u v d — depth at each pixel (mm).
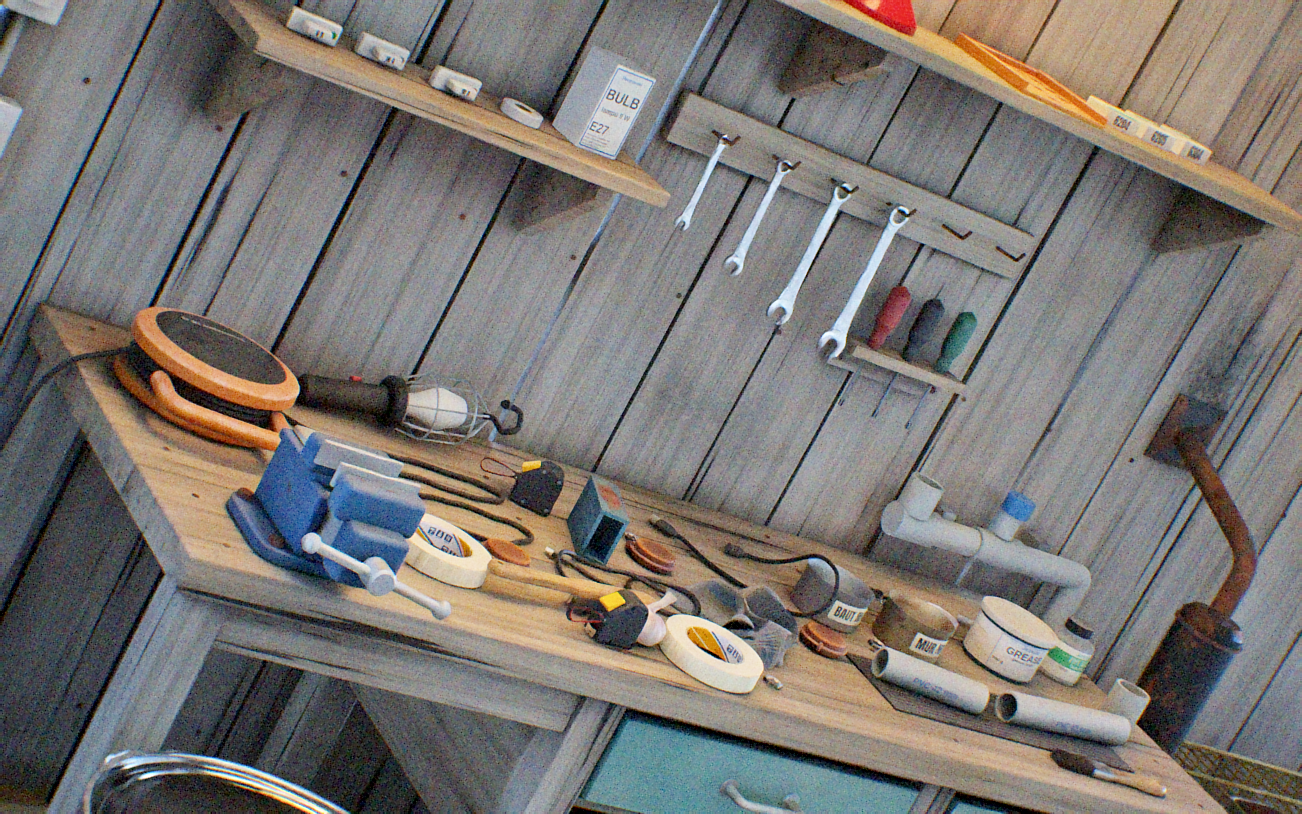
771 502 4108
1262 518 4571
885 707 3631
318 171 3542
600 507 3560
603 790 3387
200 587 2980
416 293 3685
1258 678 4746
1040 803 3699
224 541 3039
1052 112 3730
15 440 3462
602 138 3564
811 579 3820
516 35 3575
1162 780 3939
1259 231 4033
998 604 4052
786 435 4063
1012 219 4062
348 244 3608
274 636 3099
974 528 4226
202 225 3506
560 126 3580
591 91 3549
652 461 3979
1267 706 4786
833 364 4021
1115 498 4406
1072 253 4139
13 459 3452
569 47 3617
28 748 3746
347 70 3290
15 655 3672
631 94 3554
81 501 3610
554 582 3331
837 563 4122
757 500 4095
